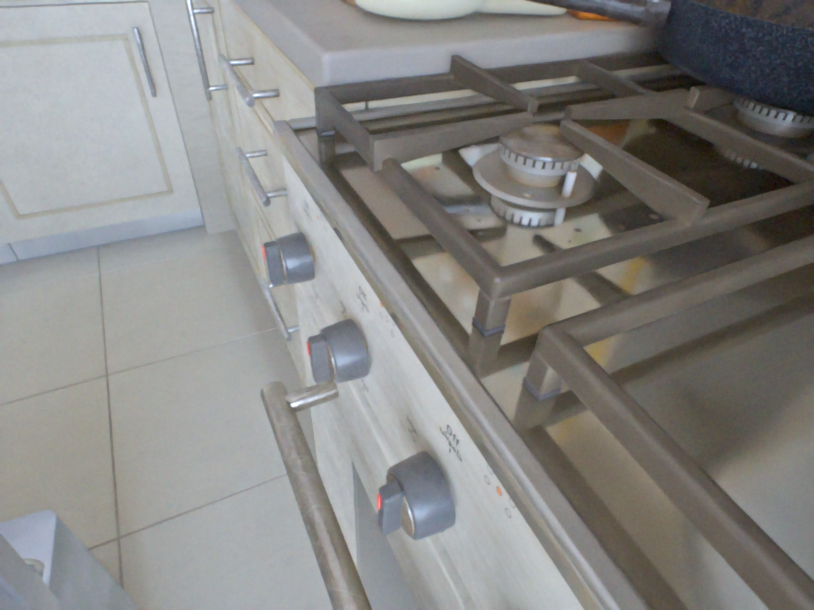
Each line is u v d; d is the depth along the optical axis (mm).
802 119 409
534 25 475
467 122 304
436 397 240
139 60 1337
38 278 1536
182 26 1343
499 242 292
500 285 215
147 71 1323
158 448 1130
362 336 333
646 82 525
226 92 988
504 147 332
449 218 245
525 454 182
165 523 1007
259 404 1232
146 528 1001
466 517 247
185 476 1084
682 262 287
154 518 1014
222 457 1121
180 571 943
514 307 251
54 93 1301
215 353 1347
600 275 274
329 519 344
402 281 252
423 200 257
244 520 1020
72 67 1284
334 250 340
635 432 161
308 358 535
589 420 202
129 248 1669
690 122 374
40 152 1368
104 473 1079
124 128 1421
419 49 409
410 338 237
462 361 214
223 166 1432
